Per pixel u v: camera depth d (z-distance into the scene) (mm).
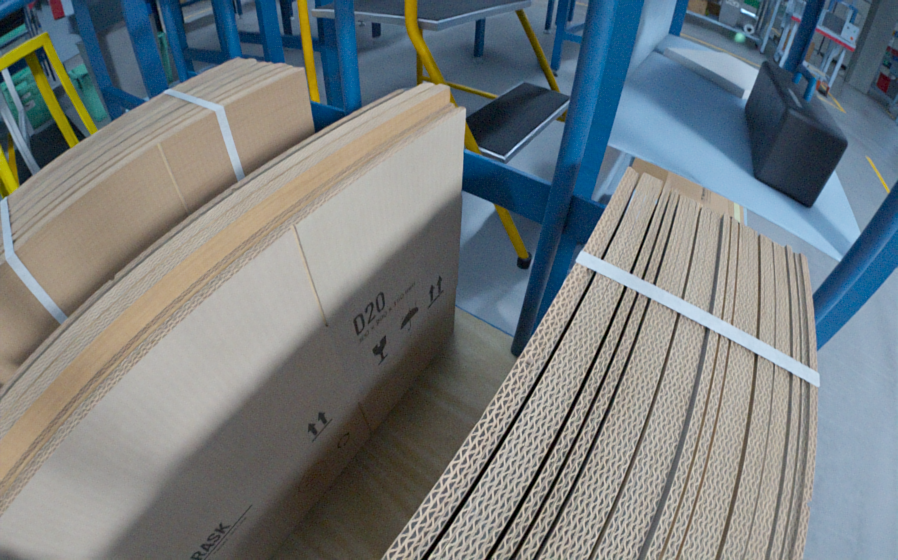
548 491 145
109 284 181
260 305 218
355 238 277
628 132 422
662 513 124
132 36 580
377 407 447
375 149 280
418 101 304
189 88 387
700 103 533
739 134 471
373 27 2084
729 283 207
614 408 156
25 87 1448
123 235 293
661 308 194
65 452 118
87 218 252
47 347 148
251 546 307
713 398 157
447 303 503
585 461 147
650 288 198
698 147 419
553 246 396
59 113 797
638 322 187
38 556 100
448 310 518
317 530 381
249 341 221
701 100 544
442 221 389
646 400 168
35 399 114
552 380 163
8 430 100
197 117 326
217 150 355
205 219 200
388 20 715
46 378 122
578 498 142
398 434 470
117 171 264
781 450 138
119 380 143
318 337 286
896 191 168
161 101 366
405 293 386
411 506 411
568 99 1033
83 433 127
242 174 397
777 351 172
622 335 189
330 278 270
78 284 262
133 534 168
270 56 936
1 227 218
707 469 136
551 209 364
